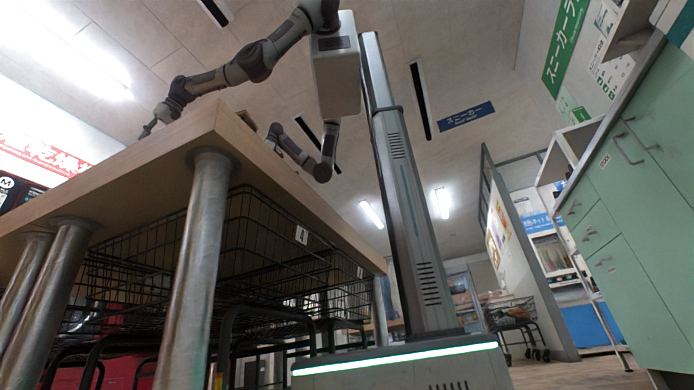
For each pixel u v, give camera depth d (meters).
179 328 0.476
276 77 2.739
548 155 1.999
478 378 0.444
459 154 4.198
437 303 0.627
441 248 7.968
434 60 2.790
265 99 2.942
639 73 0.796
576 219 1.431
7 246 0.914
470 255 8.843
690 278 0.841
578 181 1.312
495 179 3.738
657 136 0.818
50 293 0.733
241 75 0.922
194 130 0.628
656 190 0.876
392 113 0.908
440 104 3.299
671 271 0.906
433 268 0.665
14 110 2.406
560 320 2.883
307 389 0.466
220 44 2.407
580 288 3.300
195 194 0.604
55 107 2.693
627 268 1.128
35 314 0.702
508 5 2.420
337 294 7.806
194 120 0.646
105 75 2.493
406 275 0.675
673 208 0.832
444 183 4.876
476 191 5.274
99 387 1.320
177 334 0.472
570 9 1.837
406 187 0.774
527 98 3.386
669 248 0.888
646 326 1.110
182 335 0.472
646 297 1.062
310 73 2.747
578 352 2.999
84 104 2.737
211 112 0.629
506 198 3.583
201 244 0.553
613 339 1.842
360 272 1.357
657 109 0.793
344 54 0.968
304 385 0.472
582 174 1.267
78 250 0.811
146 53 2.396
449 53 2.744
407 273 0.674
